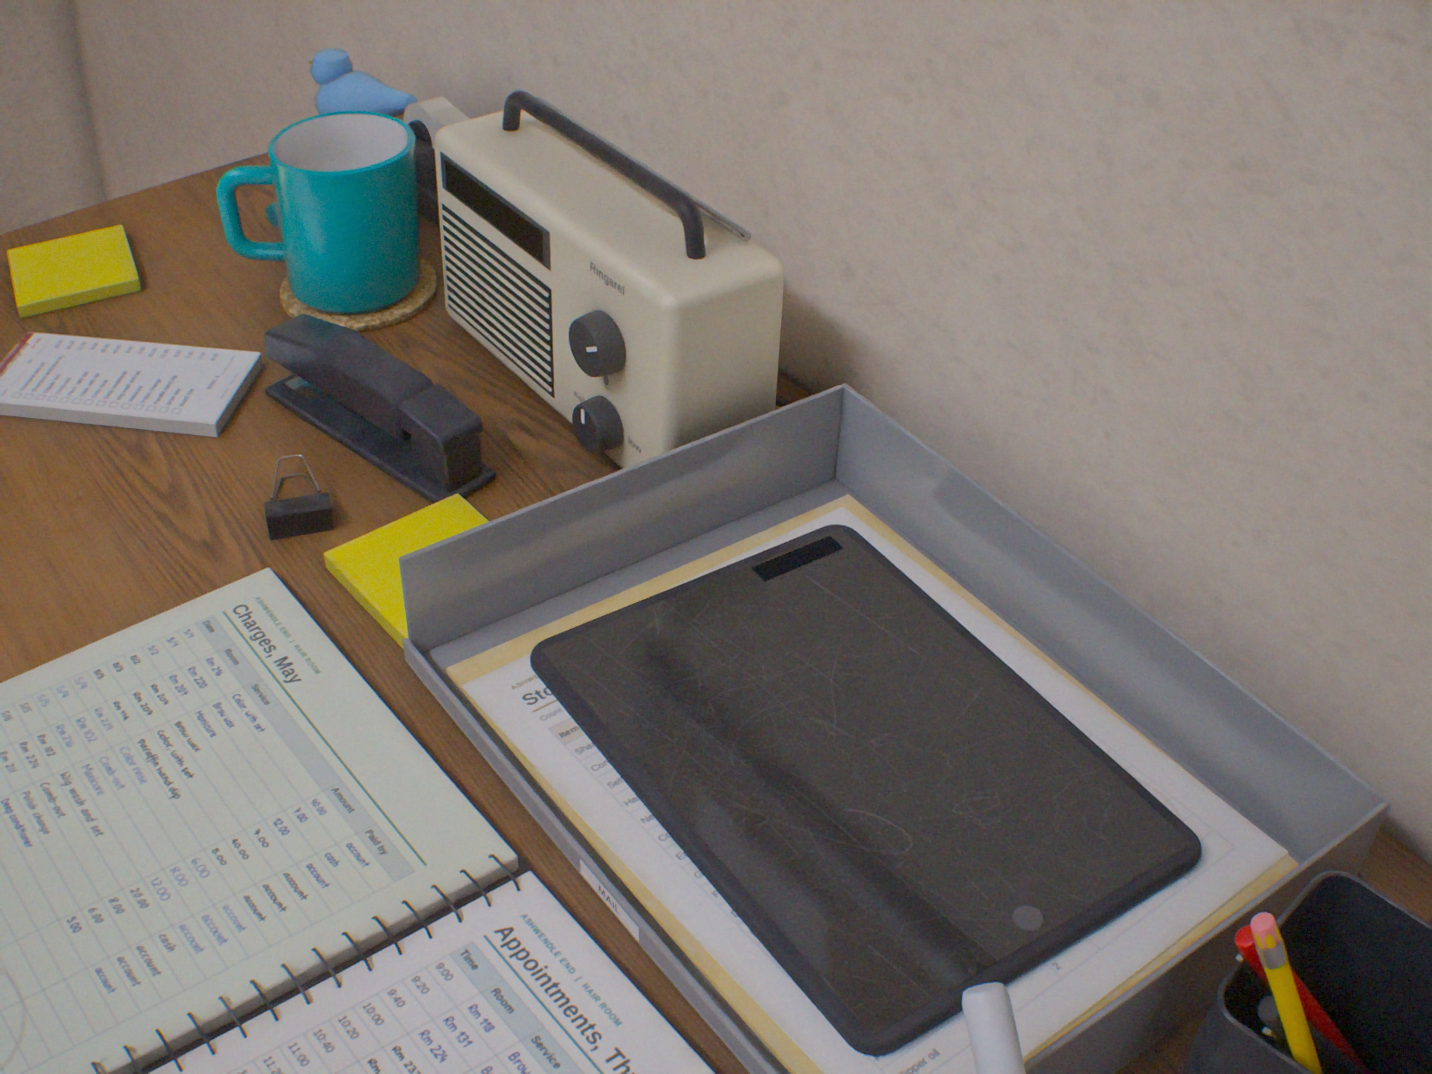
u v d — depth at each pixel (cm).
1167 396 68.3
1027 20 66.3
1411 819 65.3
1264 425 64.4
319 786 64.1
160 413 83.7
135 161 186.7
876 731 67.2
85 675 68.2
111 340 89.1
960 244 75.4
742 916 59.8
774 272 75.5
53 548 76.3
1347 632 64.7
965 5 68.9
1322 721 67.7
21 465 81.3
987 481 80.4
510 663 70.4
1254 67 58.0
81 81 194.5
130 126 183.4
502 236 83.2
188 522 78.3
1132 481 72.0
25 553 75.9
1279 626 67.8
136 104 178.1
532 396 87.8
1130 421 70.7
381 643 72.4
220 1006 55.7
